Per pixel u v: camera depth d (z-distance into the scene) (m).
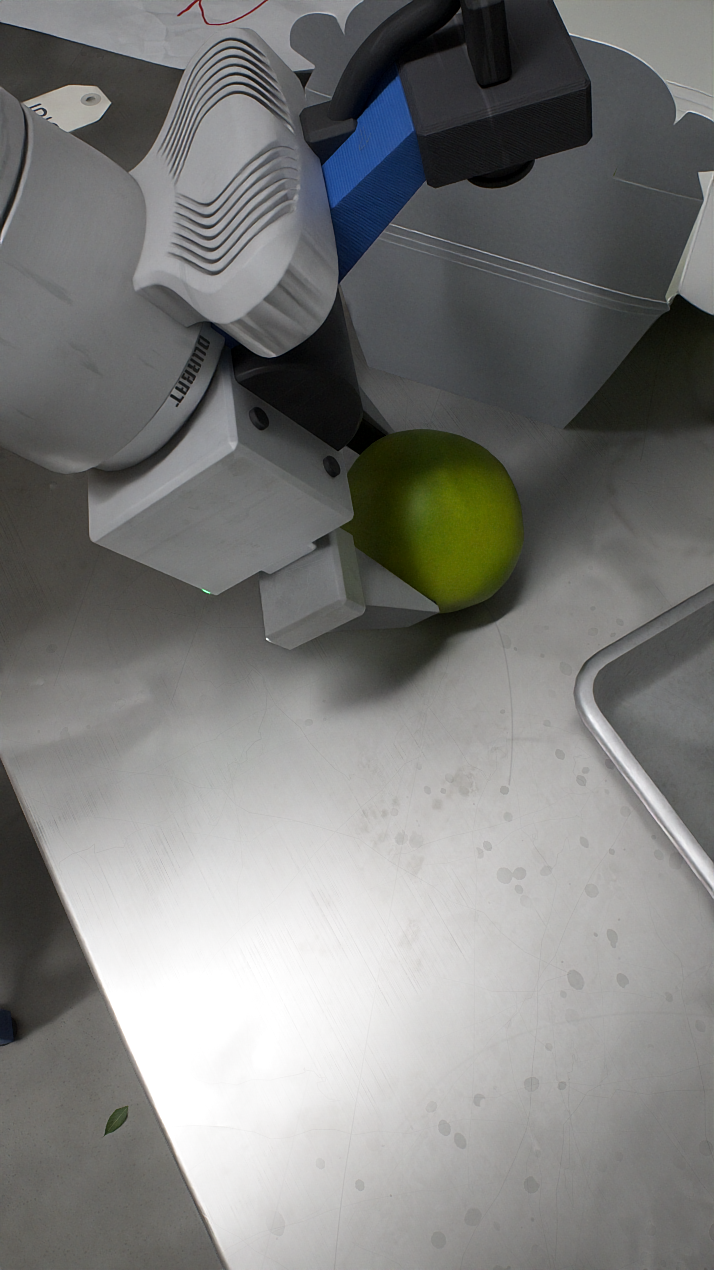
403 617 0.320
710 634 0.365
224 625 0.366
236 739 0.346
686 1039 0.306
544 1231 0.280
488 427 0.412
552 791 0.342
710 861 0.306
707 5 0.346
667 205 0.272
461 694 0.357
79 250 0.197
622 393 0.423
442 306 0.363
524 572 0.381
